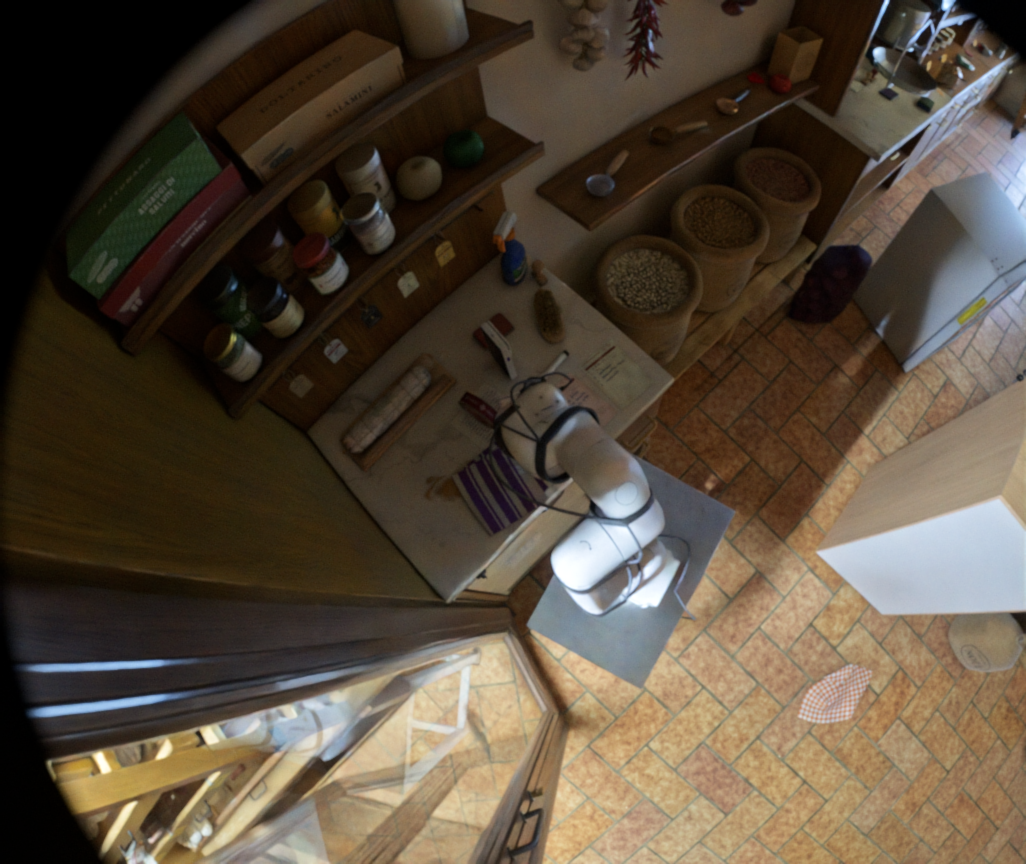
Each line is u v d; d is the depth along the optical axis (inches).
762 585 81.22
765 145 71.48
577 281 72.02
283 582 20.47
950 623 80.16
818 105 57.13
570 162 48.37
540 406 33.28
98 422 13.11
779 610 80.55
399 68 19.90
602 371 49.22
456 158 31.28
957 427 57.45
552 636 46.88
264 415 38.00
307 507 31.67
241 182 18.58
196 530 16.22
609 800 75.08
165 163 14.08
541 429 30.96
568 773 75.80
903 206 96.08
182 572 13.52
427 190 30.98
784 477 84.25
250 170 19.67
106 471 12.21
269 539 22.38
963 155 101.78
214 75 15.73
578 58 32.55
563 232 58.98
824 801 74.91
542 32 30.26
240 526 20.29
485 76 31.08
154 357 22.19
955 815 73.46
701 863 73.02
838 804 74.68
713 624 80.12
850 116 57.58
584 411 31.79
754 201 65.90
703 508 49.03
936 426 86.46
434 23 19.36
